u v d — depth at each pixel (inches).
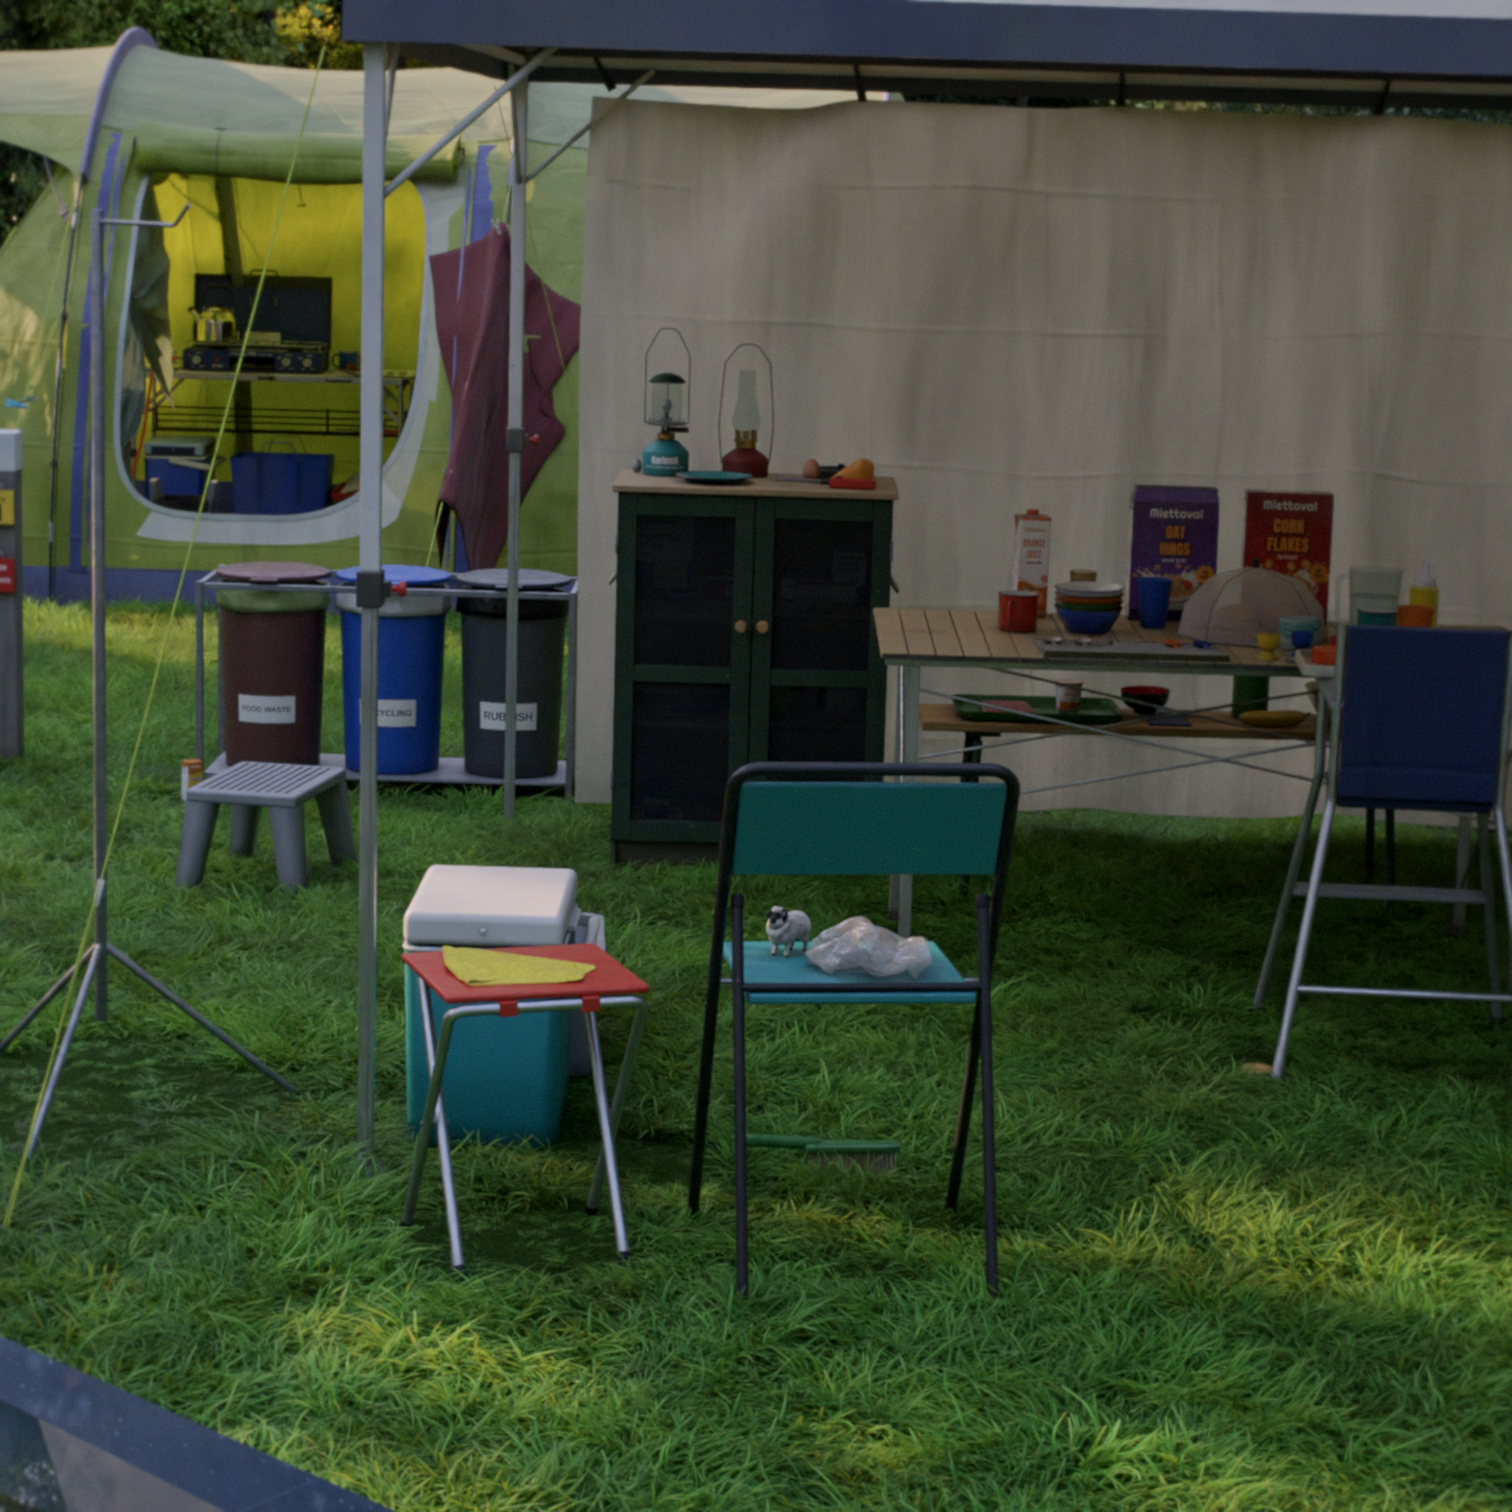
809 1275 202.24
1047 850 323.81
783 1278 199.83
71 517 473.11
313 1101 232.74
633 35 207.28
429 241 485.58
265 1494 42.78
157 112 497.88
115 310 479.65
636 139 321.76
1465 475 326.21
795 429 327.40
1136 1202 214.00
